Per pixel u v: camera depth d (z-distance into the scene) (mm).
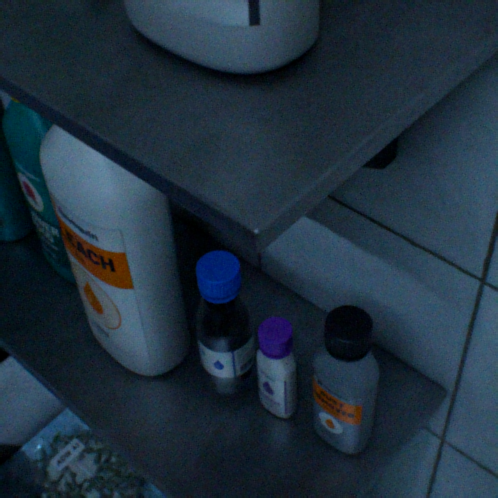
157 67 343
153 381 623
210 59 331
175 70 341
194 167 296
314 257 632
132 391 617
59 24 372
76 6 383
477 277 513
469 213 485
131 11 353
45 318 672
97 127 315
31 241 737
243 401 607
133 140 308
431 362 602
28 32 368
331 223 590
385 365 625
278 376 555
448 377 598
